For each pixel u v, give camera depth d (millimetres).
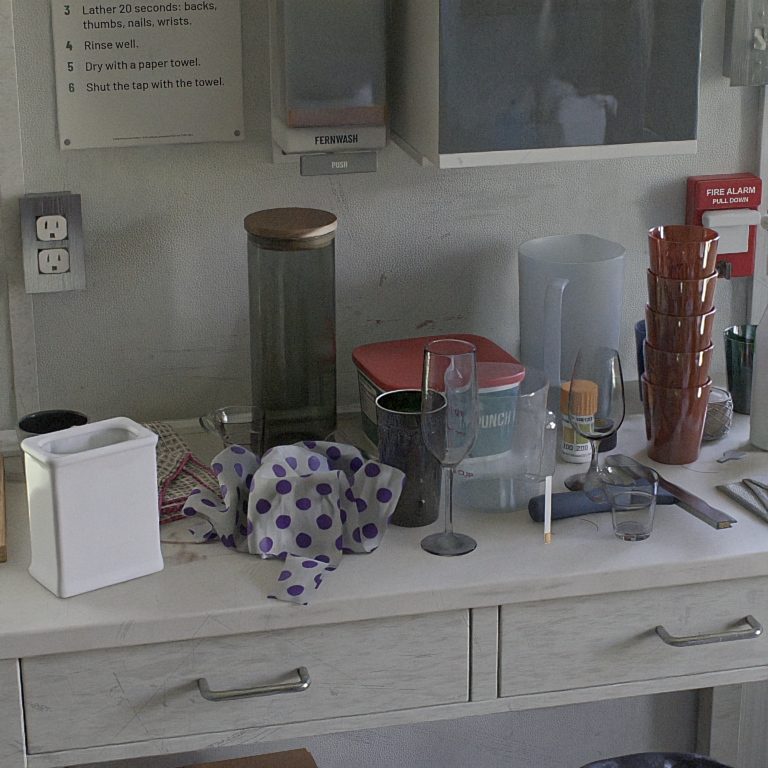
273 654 1865
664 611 1954
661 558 1924
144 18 2155
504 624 1915
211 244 2263
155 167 2217
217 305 2289
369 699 1907
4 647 1776
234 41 2188
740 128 2374
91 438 1884
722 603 1968
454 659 1915
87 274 2240
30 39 2137
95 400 2292
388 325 2349
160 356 2293
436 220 2319
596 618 1938
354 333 2342
